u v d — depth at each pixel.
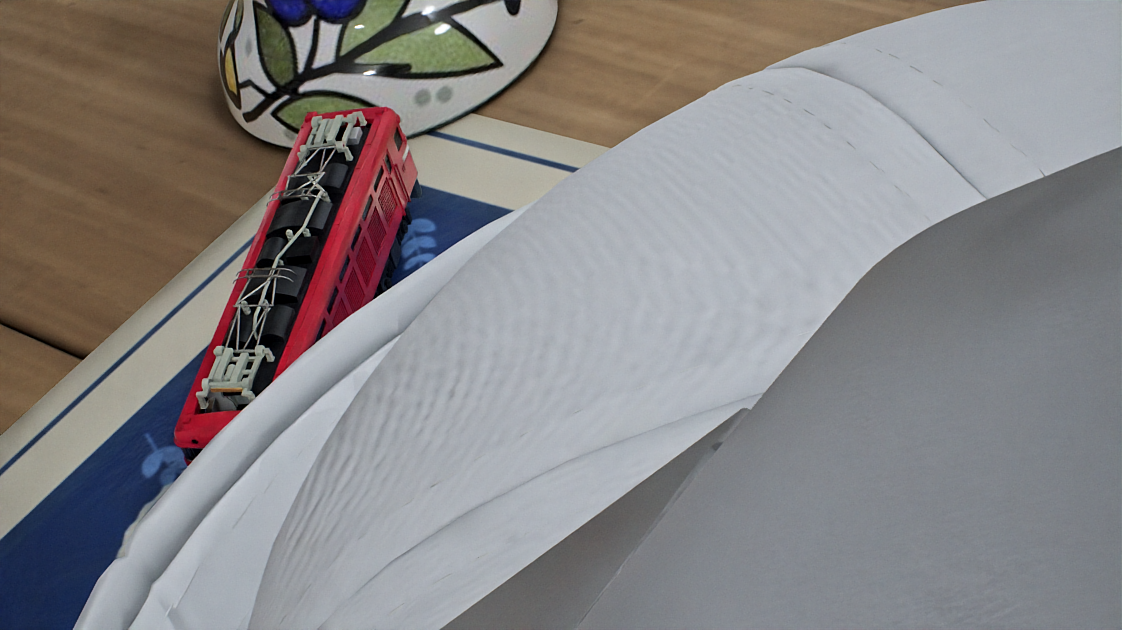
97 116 0.563
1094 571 0.080
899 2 0.516
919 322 0.108
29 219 0.539
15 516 0.464
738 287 0.238
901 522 0.091
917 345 0.106
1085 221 0.107
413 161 0.495
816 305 0.232
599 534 0.153
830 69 0.270
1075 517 0.084
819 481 0.099
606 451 0.232
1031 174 0.236
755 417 0.112
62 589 0.445
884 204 0.239
